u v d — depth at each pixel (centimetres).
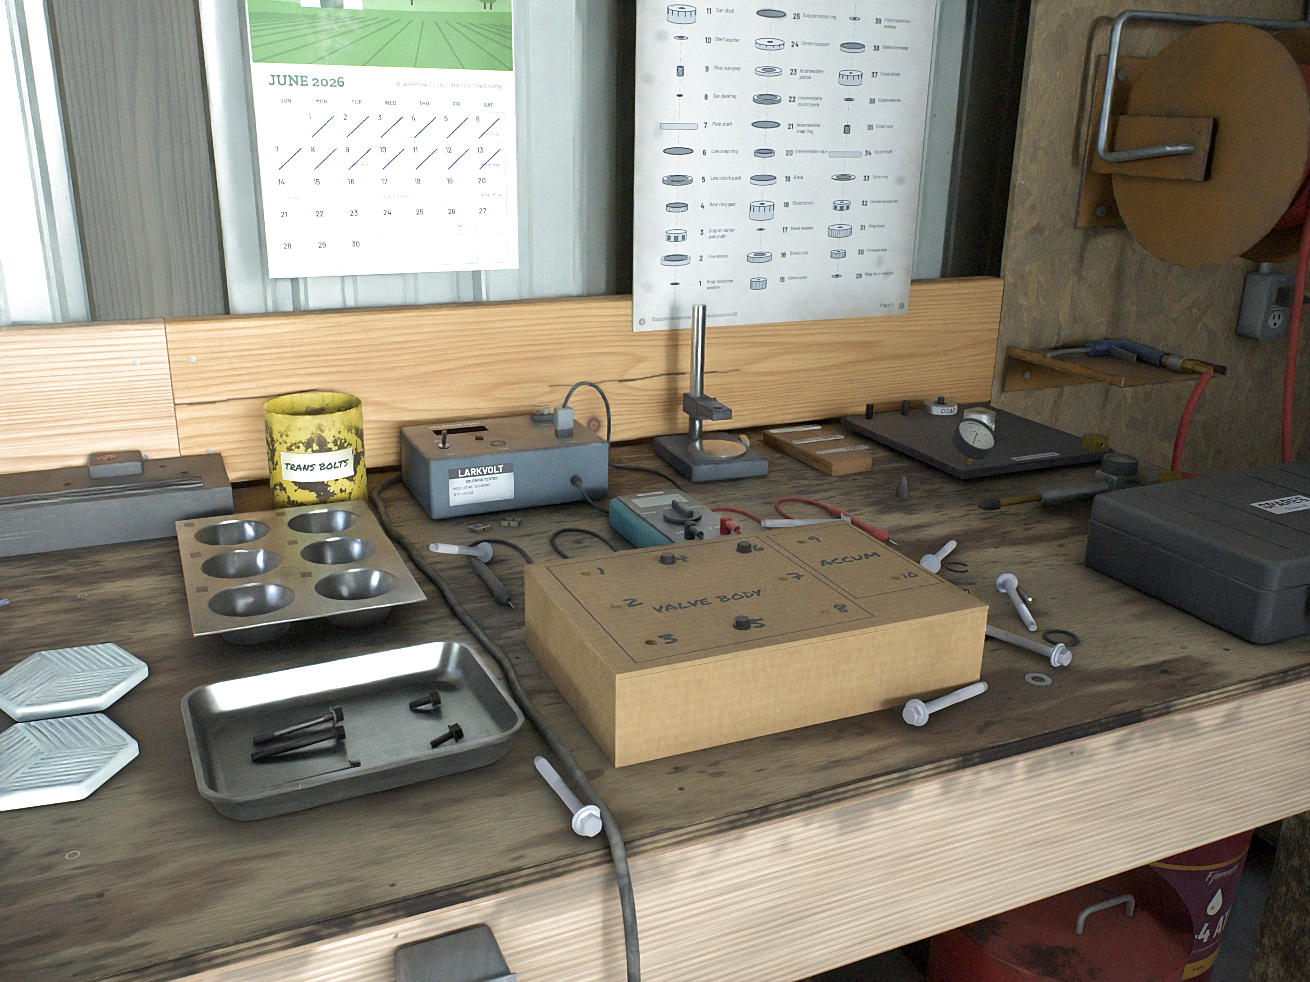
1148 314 179.8
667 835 69.4
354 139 122.2
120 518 111.8
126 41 114.8
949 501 129.3
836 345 157.0
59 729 77.3
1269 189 142.5
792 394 156.4
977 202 176.5
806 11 139.9
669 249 141.8
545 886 66.8
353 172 123.1
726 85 138.4
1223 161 147.9
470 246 130.8
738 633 79.8
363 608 92.0
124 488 113.4
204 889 63.5
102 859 65.8
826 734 80.5
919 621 82.8
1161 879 146.5
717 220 143.3
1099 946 133.1
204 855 66.3
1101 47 160.5
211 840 67.6
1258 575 94.1
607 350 142.8
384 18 119.9
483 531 117.2
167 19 115.7
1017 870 84.7
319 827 69.1
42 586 102.1
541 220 148.5
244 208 133.2
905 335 161.3
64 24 112.2
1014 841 83.6
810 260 150.7
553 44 142.4
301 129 119.7
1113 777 86.2
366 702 82.8
